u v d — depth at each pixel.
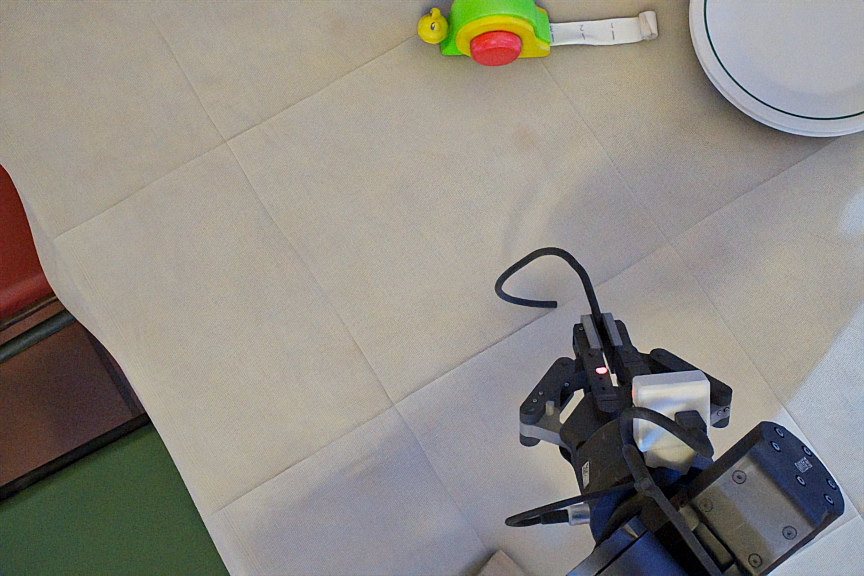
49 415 1.849
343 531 1.068
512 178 1.150
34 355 1.871
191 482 1.078
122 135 1.154
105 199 1.138
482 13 1.120
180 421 1.089
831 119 1.143
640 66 1.180
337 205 1.141
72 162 1.147
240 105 1.163
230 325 1.111
